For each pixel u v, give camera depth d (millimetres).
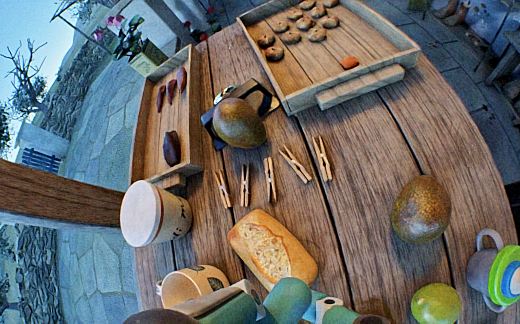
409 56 209
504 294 64
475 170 163
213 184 337
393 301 178
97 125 2796
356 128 259
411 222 149
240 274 274
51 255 2598
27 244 2134
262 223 244
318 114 290
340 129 269
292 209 270
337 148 264
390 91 247
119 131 2213
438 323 107
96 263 1774
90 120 3169
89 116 3319
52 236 2776
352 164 250
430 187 146
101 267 1705
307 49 324
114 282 1540
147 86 502
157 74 510
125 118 2231
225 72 410
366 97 262
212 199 330
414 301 146
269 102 330
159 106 460
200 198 341
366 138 249
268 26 391
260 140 290
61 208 303
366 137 250
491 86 601
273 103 326
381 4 1107
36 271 2112
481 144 163
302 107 296
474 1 432
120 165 1944
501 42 414
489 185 147
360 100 266
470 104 686
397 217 168
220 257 295
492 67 590
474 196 158
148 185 263
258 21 414
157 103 470
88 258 1898
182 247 331
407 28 964
